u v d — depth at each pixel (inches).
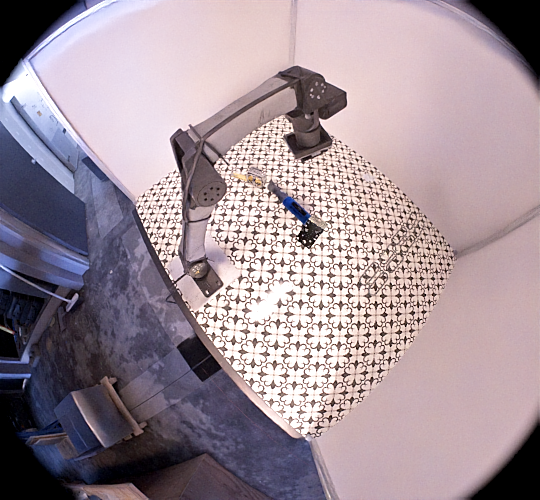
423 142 19.44
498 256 13.33
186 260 17.65
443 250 25.07
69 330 43.32
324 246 25.36
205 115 26.15
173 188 29.14
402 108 18.35
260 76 25.33
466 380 7.95
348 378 19.35
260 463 32.25
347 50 16.63
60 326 43.09
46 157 43.57
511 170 9.00
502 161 9.75
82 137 13.48
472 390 6.54
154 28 8.57
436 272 23.78
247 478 29.39
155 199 28.49
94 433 17.26
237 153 31.57
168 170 29.99
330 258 24.78
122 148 19.98
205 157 9.62
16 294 23.88
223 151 10.11
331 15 12.23
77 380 36.18
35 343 35.87
